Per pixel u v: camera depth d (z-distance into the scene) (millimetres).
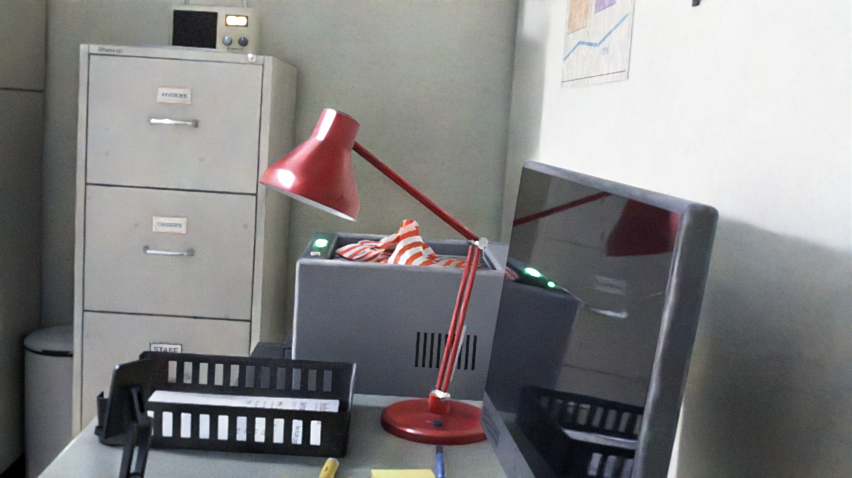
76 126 2931
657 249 653
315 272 1586
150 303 2384
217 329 2399
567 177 913
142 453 1076
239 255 2377
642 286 671
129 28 2898
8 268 2687
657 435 631
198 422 1229
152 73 2310
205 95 2322
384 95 2955
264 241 2382
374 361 1610
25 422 2800
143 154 2335
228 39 2716
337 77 2942
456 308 1404
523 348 988
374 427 1381
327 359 1606
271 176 1208
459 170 2994
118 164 2335
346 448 1247
